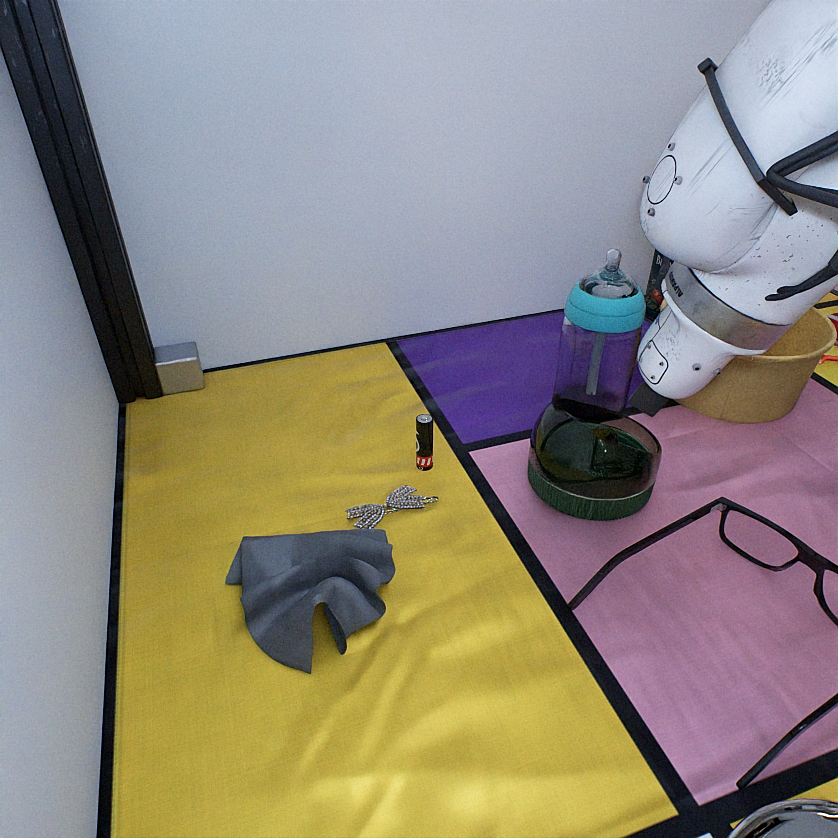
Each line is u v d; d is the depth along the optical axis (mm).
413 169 635
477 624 421
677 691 382
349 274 673
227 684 388
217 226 605
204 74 535
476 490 525
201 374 641
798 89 266
